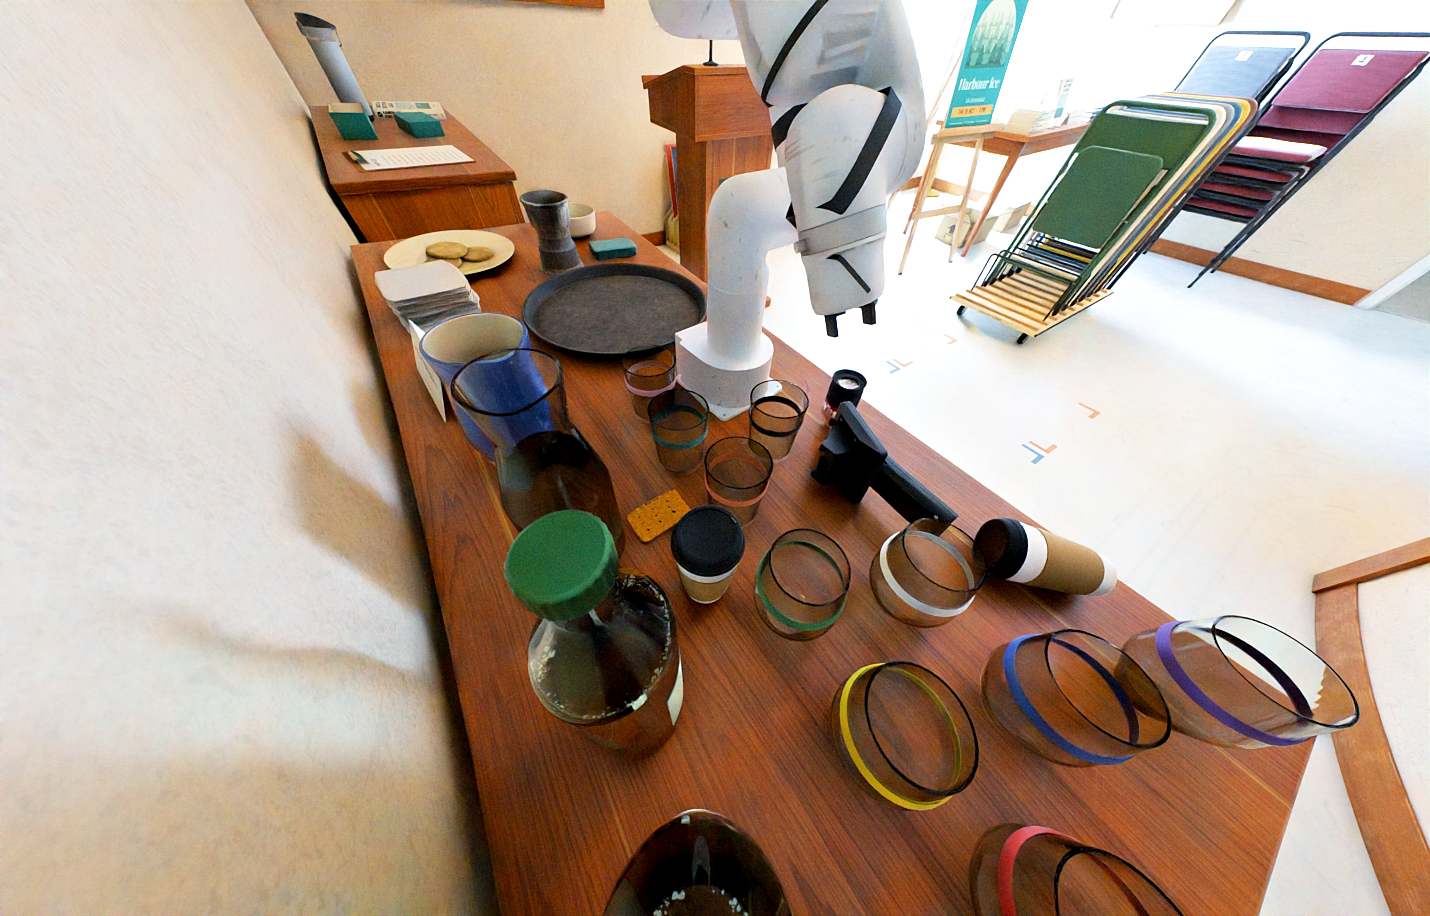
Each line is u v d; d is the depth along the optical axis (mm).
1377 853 963
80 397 183
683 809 299
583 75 2289
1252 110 1995
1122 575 1396
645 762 315
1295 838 982
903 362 2209
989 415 1933
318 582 266
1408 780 979
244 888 155
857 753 262
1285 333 2543
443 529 443
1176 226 3236
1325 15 2532
